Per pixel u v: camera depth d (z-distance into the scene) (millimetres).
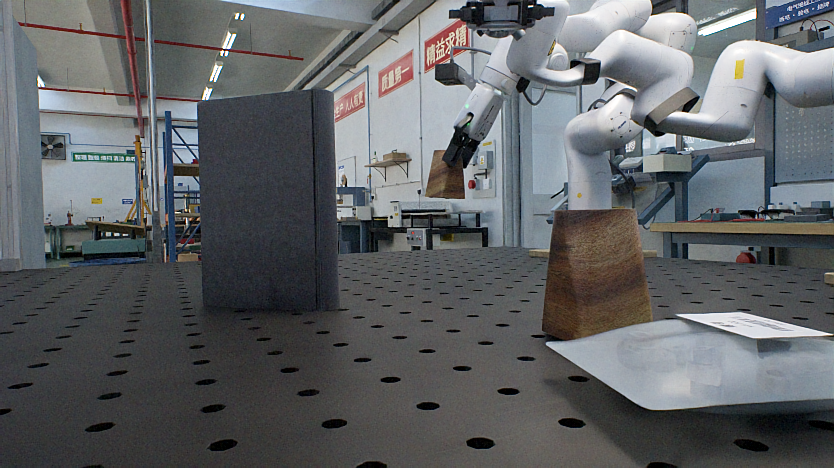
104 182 14164
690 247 2970
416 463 216
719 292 661
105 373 356
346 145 8148
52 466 223
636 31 1283
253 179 596
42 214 2133
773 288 689
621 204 2696
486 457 220
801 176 2447
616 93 1152
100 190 14127
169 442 242
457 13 765
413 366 355
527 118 4525
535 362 359
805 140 2430
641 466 211
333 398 295
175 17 7556
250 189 598
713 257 2852
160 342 442
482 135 1131
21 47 1892
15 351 425
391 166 6633
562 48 1099
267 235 592
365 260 1257
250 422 263
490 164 4611
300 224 577
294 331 473
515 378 325
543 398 289
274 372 348
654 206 2501
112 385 329
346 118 8113
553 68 1097
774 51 894
